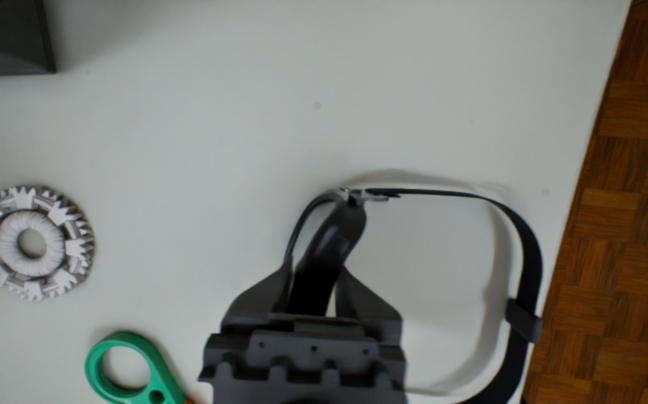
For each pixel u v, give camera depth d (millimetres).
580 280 989
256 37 234
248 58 237
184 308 272
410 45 230
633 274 978
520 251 249
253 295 152
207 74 240
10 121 254
